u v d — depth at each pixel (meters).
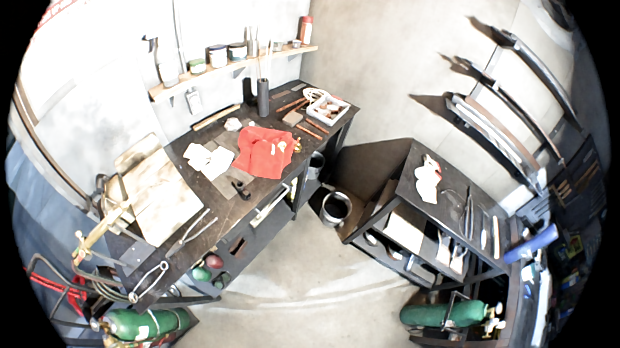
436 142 0.924
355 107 1.098
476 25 0.408
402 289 1.138
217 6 0.480
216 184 0.590
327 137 0.850
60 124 0.160
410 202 0.669
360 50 0.894
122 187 0.443
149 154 0.540
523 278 0.330
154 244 0.375
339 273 1.213
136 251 0.354
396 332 0.879
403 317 0.924
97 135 0.331
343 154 1.500
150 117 0.525
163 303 0.357
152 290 0.302
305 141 0.807
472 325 0.388
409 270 1.065
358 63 0.956
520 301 0.248
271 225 1.228
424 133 0.949
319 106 1.024
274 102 0.990
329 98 1.071
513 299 0.299
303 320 0.942
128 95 0.393
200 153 0.656
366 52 0.881
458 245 0.900
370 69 0.935
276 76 1.079
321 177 1.585
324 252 1.316
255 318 0.899
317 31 0.962
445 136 0.863
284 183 0.738
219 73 0.587
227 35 0.620
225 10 0.522
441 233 0.982
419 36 0.644
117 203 0.380
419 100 0.858
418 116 0.917
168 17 0.358
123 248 0.342
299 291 1.087
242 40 0.703
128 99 0.400
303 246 1.327
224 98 0.843
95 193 0.377
